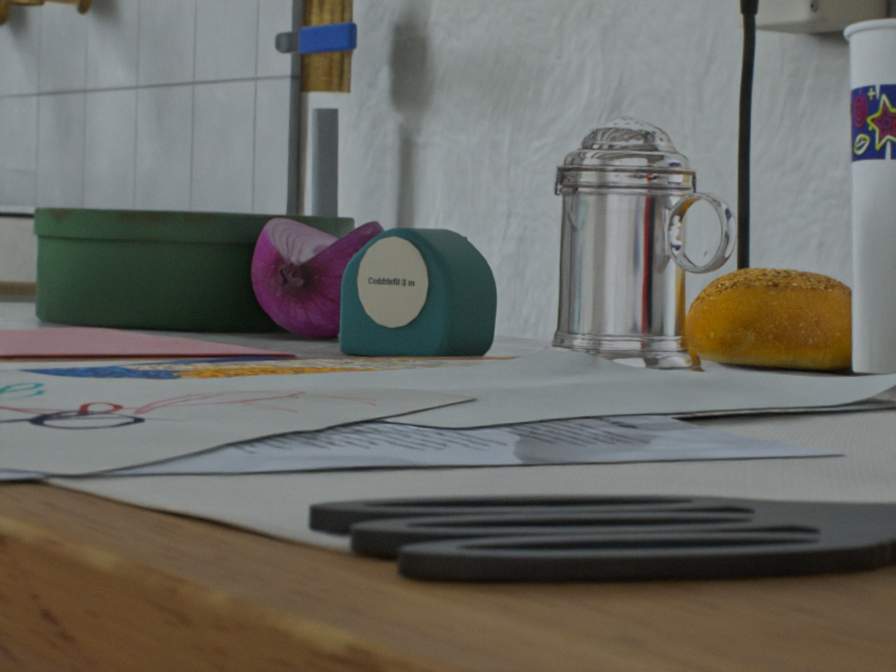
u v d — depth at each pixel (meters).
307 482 0.459
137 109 1.802
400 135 1.483
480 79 1.405
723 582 0.351
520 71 1.369
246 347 0.985
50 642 0.377
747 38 1.099
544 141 1.347
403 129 1.480
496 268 1.390
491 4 1.395
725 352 0.847
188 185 1.725
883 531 0.381
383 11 1.502
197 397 0.600
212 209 1.691
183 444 0.500
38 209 1.240
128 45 1.816
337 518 0.381
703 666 0.284
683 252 0.806
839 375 0.840
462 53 1.422
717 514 0.393
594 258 0.803
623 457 0.521
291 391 0.629
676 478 0.487
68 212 1.211
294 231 1.176
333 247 1.135
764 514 0.396
